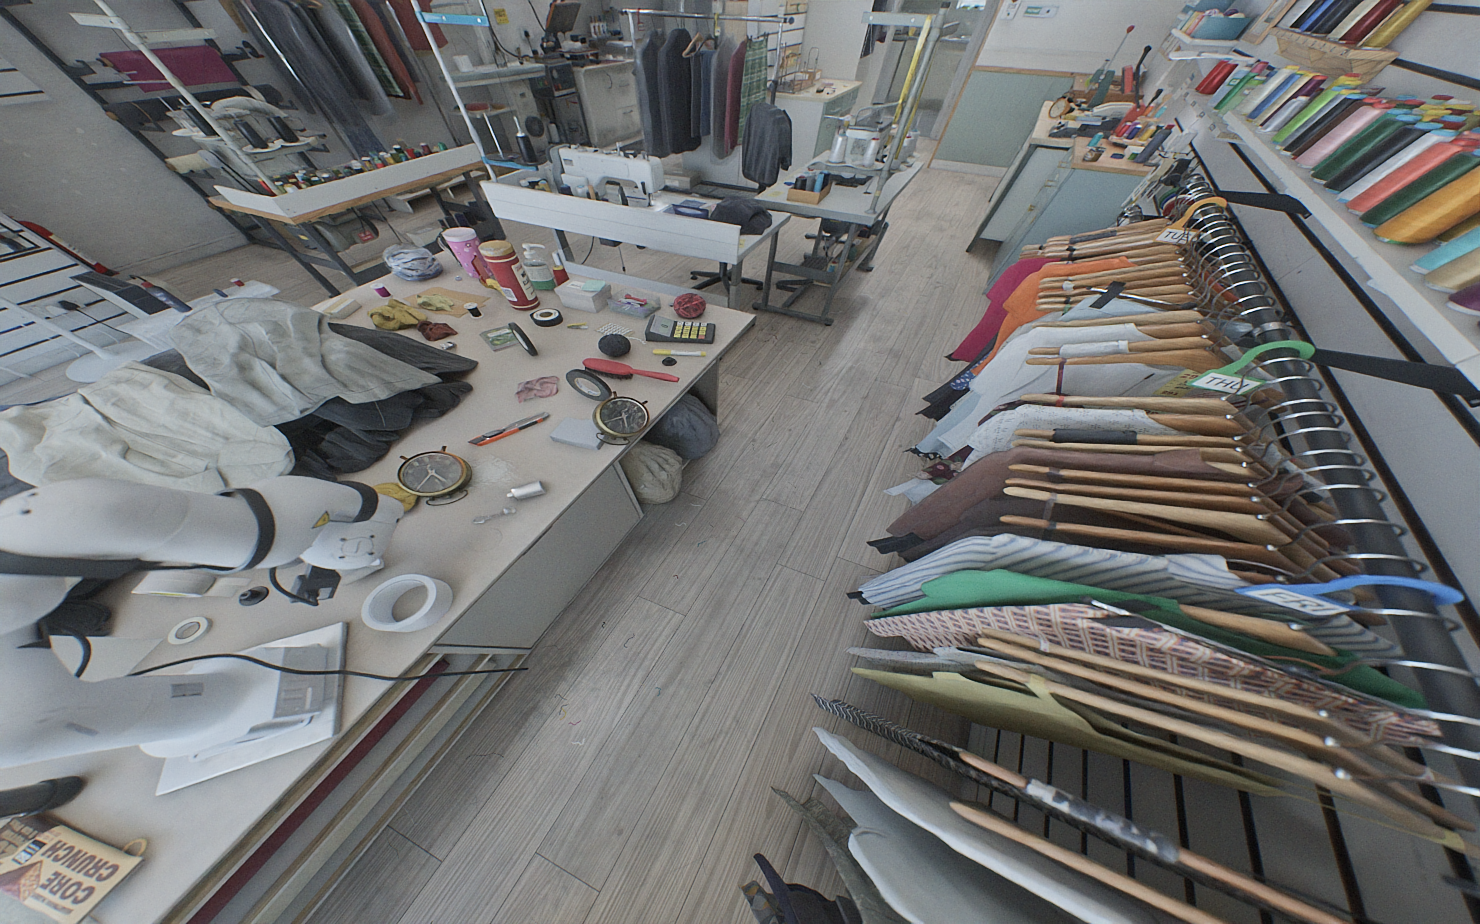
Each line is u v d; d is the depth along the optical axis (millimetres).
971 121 4163
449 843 1024
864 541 1584
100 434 662
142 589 607
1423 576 540
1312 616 467
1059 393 889
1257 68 1539
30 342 2090
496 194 1813
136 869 466
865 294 2798
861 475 1792
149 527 333
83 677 551
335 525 503
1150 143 2017
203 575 649
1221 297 973
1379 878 455
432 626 641
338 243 2228
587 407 963
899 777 614
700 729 1185
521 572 965
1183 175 1775
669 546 1558
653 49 2908
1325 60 1258
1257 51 1737
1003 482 754
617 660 1299
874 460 1848
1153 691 407
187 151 2711
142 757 531
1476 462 549
